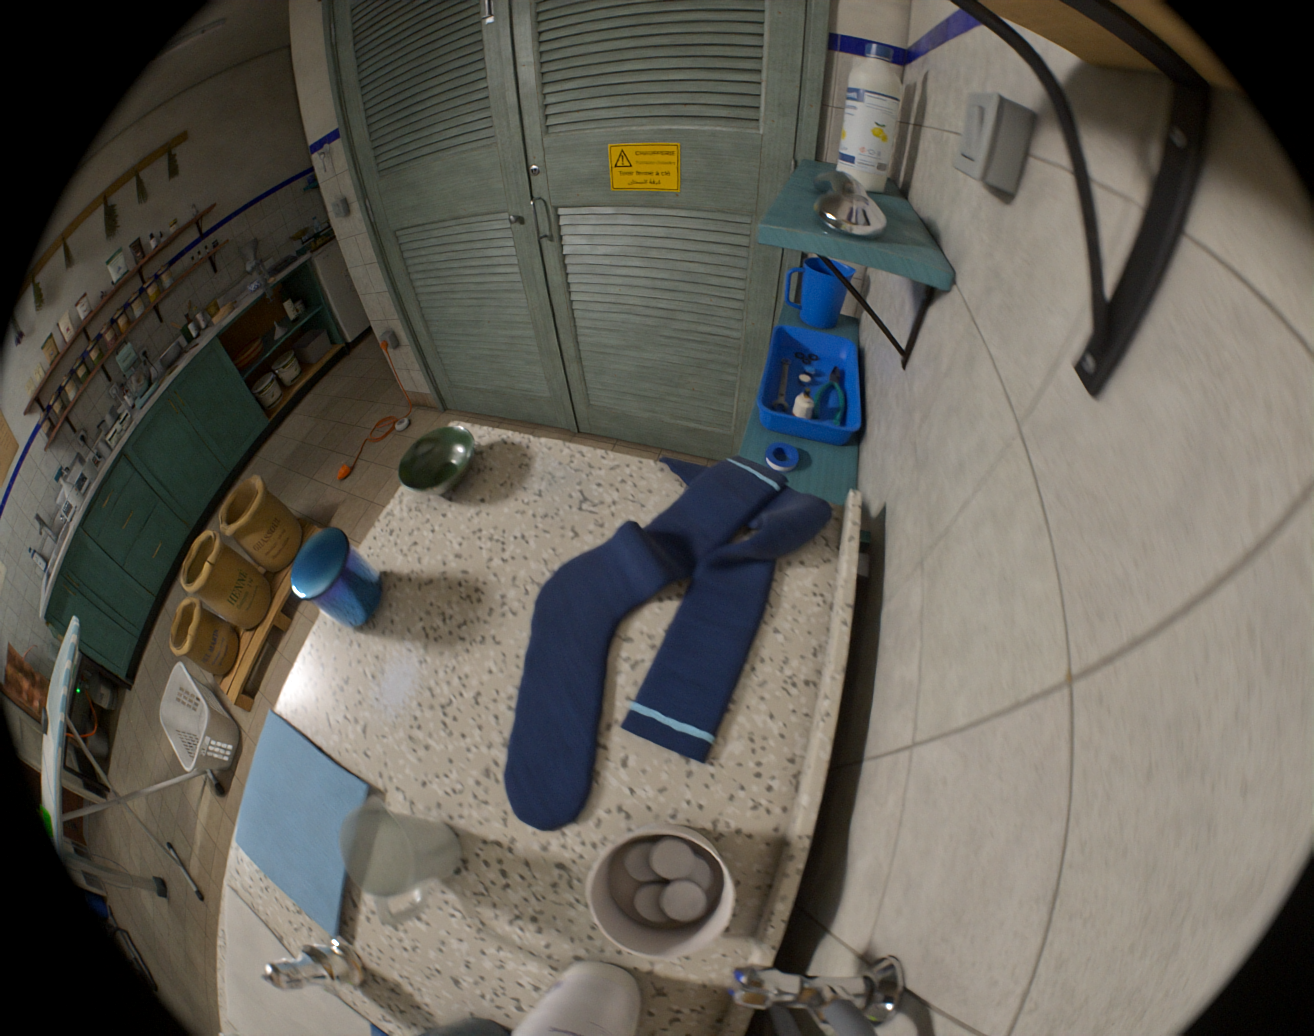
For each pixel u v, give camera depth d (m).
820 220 0.350
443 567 0.433
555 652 0.376
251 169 1.151
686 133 0.785
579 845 0.286
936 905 0.134
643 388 1.558
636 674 0.374
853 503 0.446
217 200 1.029
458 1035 0.129
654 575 0.400
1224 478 0.055
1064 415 0.154
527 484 0.499
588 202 0.999
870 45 0.320
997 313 0.234
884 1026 0.099
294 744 0.289
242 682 1.008
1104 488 0.121
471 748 0.327
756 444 0.705
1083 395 0.138
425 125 0.804
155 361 1.090
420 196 1.026
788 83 0.617
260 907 0.171
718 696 0.355
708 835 0.294
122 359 0.684
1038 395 0.182
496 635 0.391
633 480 0.501
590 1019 0.134
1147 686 0.076
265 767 0.265
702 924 0.231
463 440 0.506
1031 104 0.129
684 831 0.253
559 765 0.318
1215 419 0.058
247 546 1.115
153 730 0.805
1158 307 0.080
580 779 0.312
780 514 0.425
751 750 0.335
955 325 0.318
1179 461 0.077
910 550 0.358
